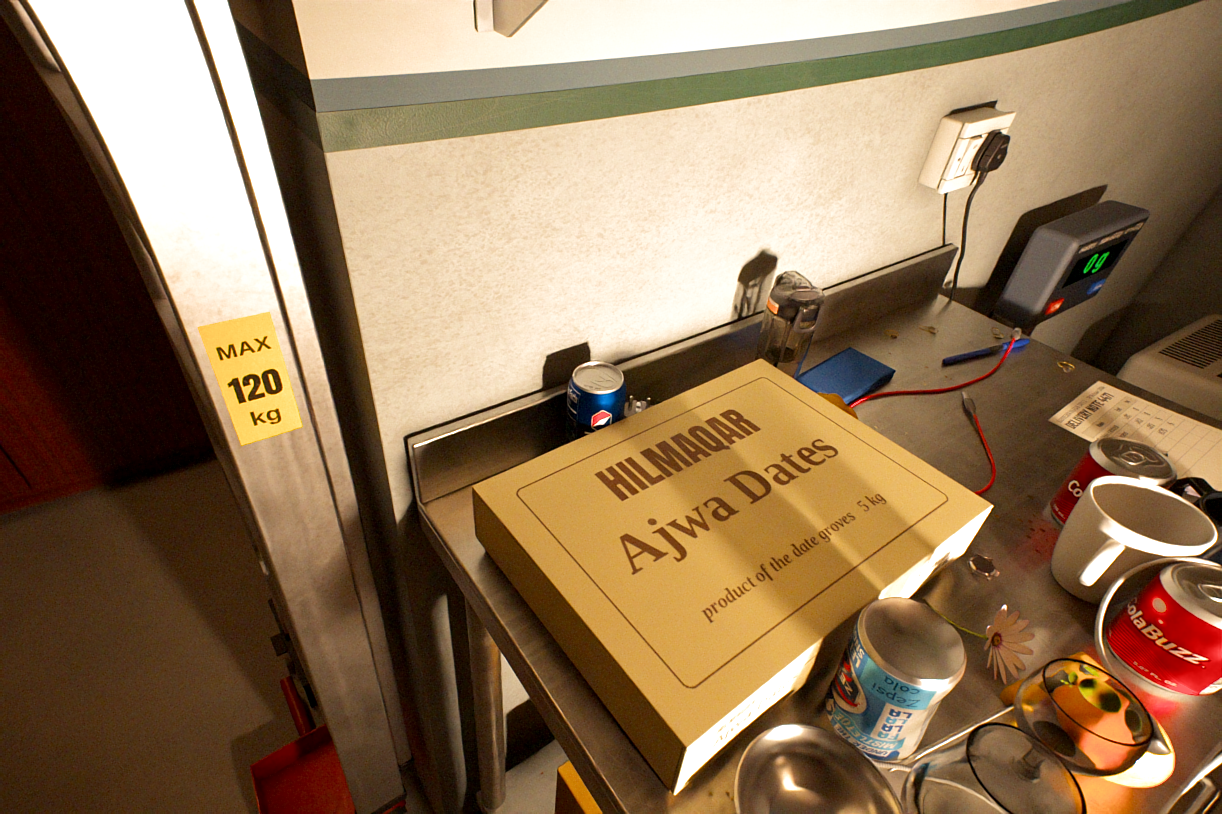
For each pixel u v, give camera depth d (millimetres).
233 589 1602
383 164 498
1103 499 664
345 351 631
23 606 1549
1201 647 562
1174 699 595
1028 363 983
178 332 819
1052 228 1132
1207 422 901
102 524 1722
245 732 1361
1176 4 1070
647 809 487
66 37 415
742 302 852
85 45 420
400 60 469
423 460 655
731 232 766
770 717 545
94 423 1669
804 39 675
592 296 692
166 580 1611
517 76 522
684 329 813
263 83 536
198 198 486
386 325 571
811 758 512
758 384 752
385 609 969
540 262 629
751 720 504
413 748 1226
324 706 880
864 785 495
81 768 1312
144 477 1848
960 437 841
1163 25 1085
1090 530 622
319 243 570
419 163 513
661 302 761
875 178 874
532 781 1131
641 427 678
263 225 543
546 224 610
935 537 595
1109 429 875
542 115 551
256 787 1242
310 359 627
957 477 784
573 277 663
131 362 1638
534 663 564
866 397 885
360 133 478
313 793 1284
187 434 1810
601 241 659
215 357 551
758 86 671
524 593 585
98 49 423
